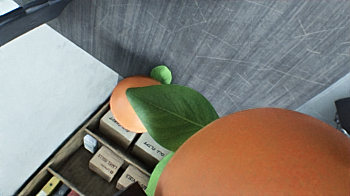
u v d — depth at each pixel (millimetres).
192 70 299
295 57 213
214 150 59
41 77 797
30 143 1011
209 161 57
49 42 719
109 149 1533
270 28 207
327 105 957
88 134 1552
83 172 1595
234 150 55
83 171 1600
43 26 643
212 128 72
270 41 216
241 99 290
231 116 74
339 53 185
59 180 1268
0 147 781
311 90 227
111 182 1629
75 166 1599
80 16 338
